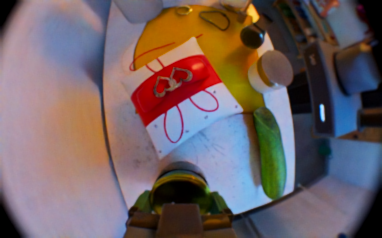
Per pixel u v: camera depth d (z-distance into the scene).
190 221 0.064
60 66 0.109
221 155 0.183
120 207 0.183
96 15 0.177
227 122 0.185
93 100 0.183
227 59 0.188
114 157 0.184
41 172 0.068
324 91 0.208
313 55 0.221
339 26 0.507
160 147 0.149
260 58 0.143
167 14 0.193
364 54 0.091
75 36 0.131
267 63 0.137
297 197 0.787
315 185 0.891
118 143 0.185
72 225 0.077
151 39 0.190
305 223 0.486
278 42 1.049
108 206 0.154
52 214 0.060
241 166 0.181
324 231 0.327
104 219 0.132
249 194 0.179
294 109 0.573
